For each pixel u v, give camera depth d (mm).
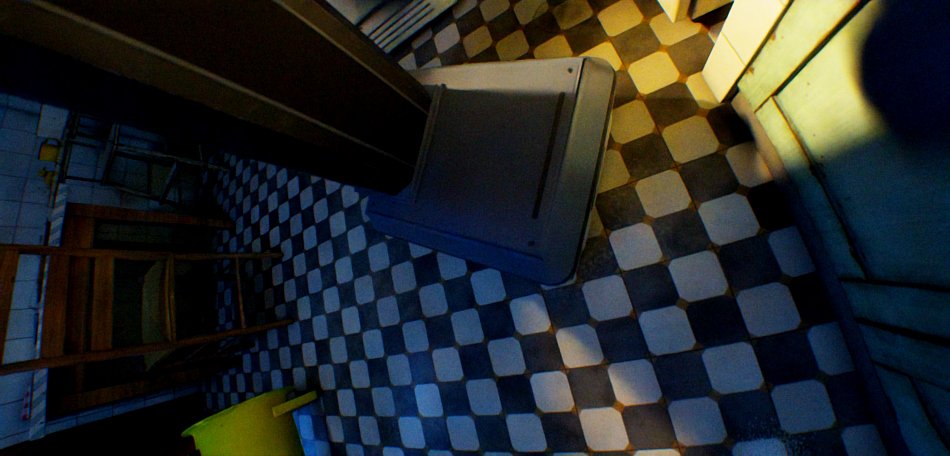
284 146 383
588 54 737
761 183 529
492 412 745
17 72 175
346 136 451
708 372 536
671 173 615
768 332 495
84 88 211
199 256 1028
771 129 454
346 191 1145
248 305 1437
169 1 235
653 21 664
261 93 331
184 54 258
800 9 302
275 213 1401
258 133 346
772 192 518
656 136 637
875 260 324
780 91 407
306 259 1224
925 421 292
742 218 540
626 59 688
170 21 241
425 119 615
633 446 580
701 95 599
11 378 1005
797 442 444
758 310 509
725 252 549
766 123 461
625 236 647
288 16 335
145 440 1121
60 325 624
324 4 387
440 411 820
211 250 1767
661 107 638
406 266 947
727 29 454
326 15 377
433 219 600
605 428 613
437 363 845
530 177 508
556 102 501
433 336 864
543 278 525
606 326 642
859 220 335
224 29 282
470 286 824
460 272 846
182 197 1931
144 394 1415
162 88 249
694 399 540
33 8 164
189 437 1019
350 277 1072
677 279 586
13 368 523
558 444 655
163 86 250
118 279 1485
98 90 218
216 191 1840
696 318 559
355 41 427
